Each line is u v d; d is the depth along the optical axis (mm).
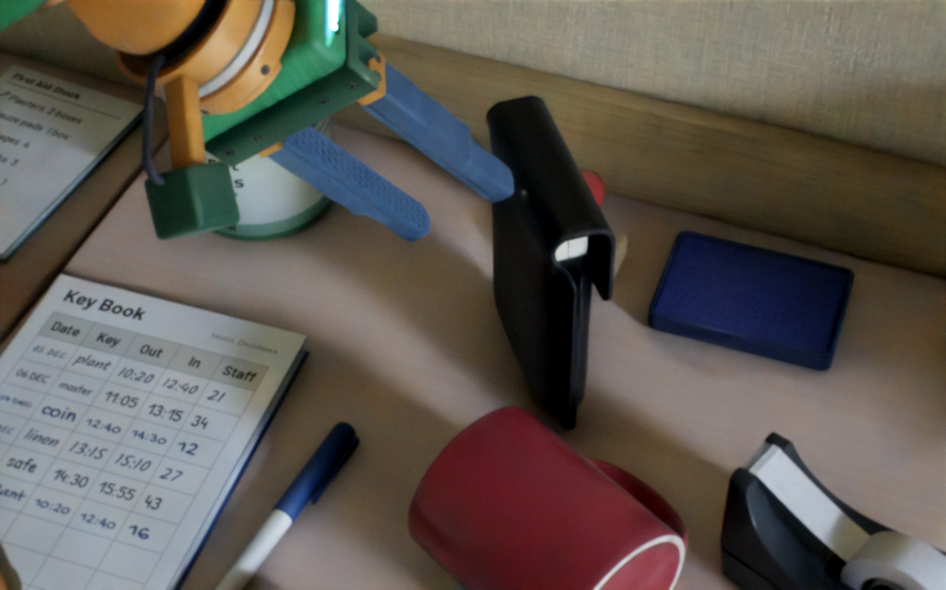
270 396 789
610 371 815
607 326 837
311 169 670
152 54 582
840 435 783
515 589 654
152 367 804
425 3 882
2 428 777
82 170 950
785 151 836
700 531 744
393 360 823
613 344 828
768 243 879
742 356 821
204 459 762
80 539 730
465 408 800
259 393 791
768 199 865
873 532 699
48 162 956
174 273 871
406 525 750
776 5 793
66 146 966
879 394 801
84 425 778
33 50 1042
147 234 893
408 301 853
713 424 790
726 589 722
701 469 770
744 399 801
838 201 846
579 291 704
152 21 564
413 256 877
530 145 728
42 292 894
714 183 872
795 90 826
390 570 732
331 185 680
